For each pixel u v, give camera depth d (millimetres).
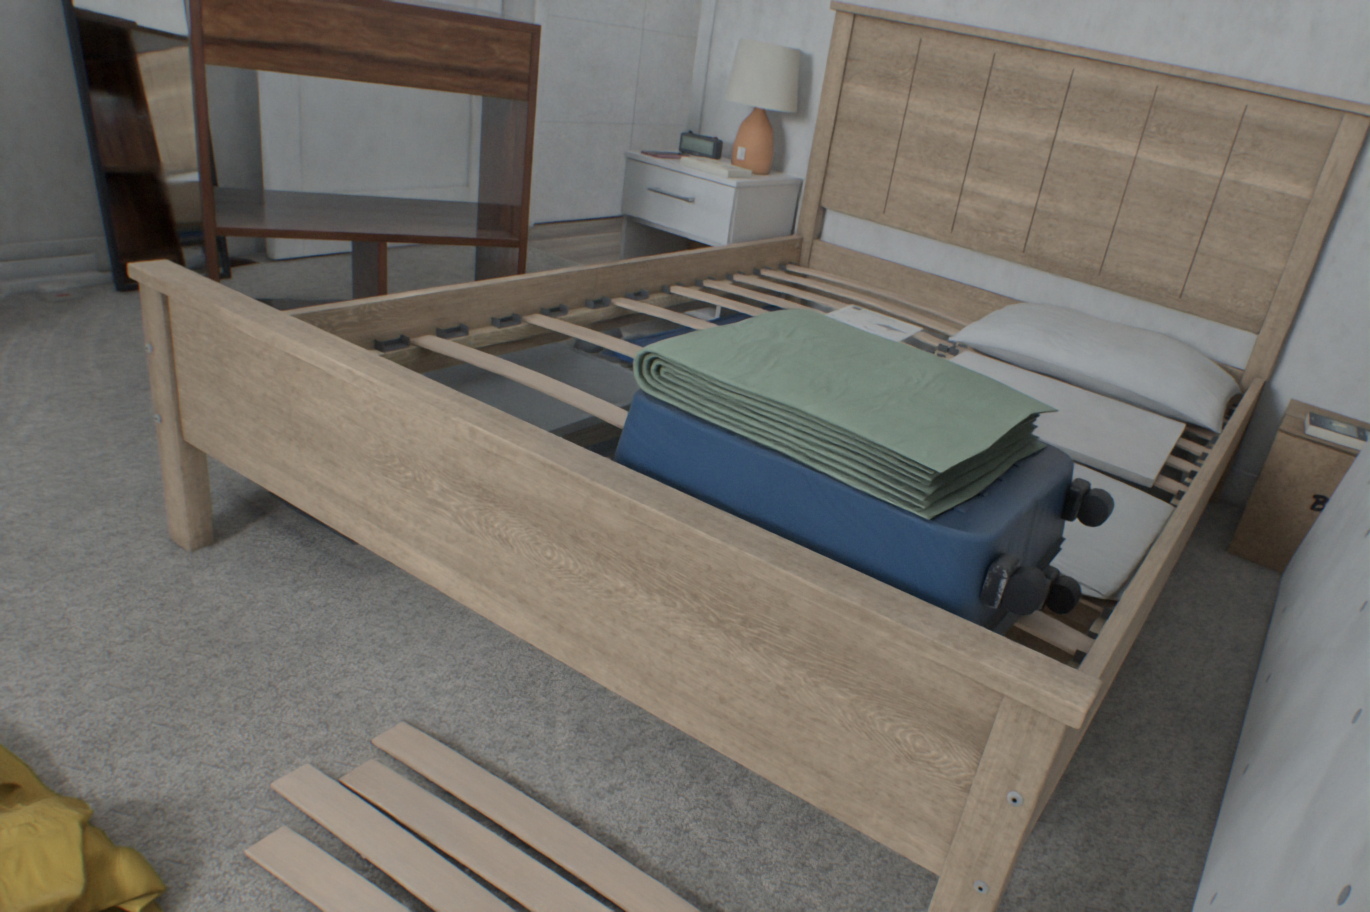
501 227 2336
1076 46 2408
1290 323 2424
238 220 1994
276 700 1293
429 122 3321
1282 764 1176
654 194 2833
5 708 1184
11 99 2341
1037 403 1177
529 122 2144
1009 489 1070
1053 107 2504
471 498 1153
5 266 2433
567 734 1343
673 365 1092
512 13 3480
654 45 4289
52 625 1337
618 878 1111
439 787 1212
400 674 1389
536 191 4019
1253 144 2296
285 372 1274
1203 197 2389
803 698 982
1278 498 2222
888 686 922
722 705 1044
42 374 2028
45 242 2514
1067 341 2259
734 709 1036
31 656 1275
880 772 960
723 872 1175
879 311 2938
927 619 890
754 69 2708
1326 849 824
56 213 2524
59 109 2439
